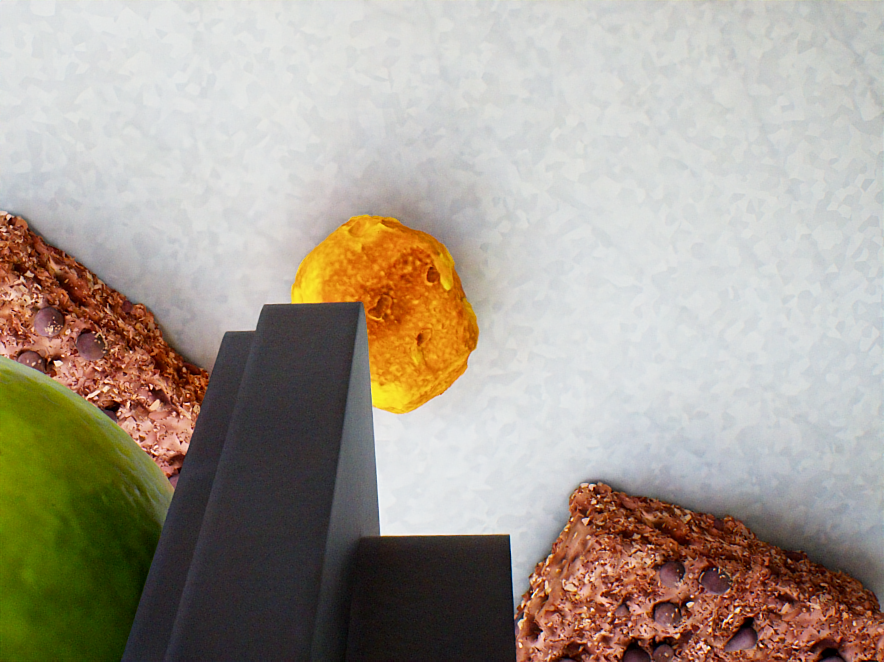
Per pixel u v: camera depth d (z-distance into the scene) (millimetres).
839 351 280
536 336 276
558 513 286
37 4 253
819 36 263
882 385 283
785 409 283
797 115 267
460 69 261
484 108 263
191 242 267
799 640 281
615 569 274
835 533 291
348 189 266
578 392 279
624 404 281
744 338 278
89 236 265
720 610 278
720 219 272
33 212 263
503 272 272
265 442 71
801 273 275
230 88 259
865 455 287
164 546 66
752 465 286
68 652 75
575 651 279
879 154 270
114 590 78
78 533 79
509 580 74
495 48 260
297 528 64
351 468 75
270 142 262
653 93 264
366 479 84
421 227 269
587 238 271
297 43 258
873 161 270
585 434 282
